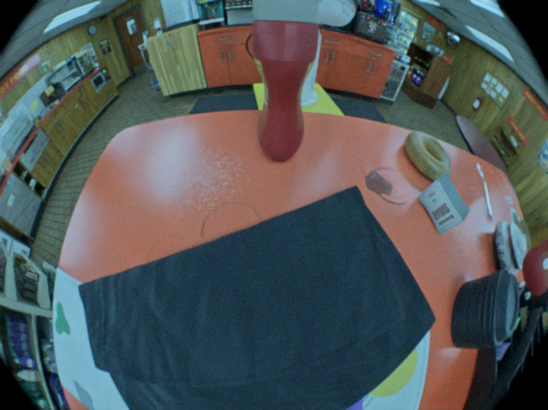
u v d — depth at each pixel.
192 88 1.874
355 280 0.140
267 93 0.139
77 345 0.081
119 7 1.196
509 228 0.096
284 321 0.126
